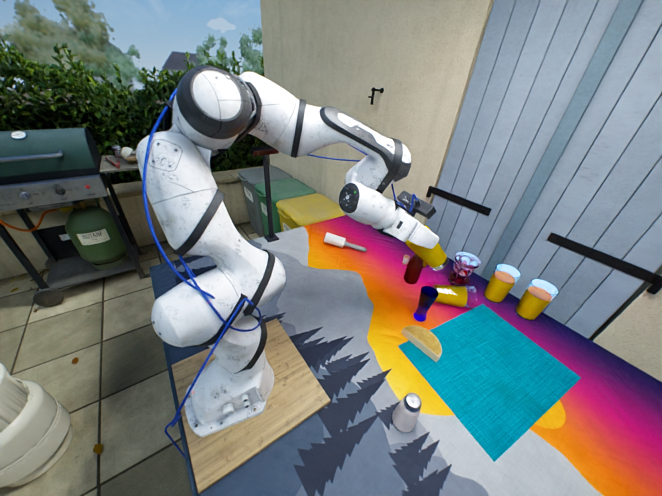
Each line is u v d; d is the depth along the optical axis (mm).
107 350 1488
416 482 535
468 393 703
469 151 1156
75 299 1794
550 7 813
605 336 935
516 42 910
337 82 1722
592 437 625
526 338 877
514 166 1028
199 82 351
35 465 946
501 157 1059
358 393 687
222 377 569
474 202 1202
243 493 503
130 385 1334
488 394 704
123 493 983
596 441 618
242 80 415
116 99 2153
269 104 464
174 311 395
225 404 574
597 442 616
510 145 1019
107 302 1794
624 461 584
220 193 439
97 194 1553
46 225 1912
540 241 1027
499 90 996
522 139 981
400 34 1260
